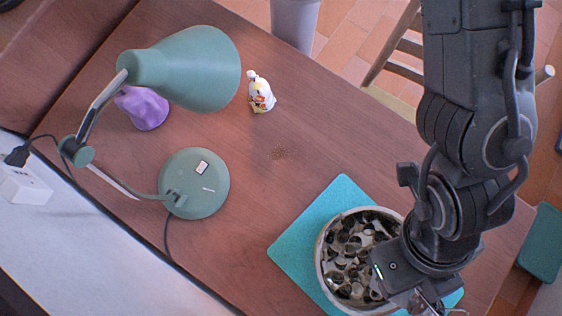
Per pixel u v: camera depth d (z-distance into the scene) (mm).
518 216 654
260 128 691
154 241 650
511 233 648
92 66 721
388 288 296
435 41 180
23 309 186
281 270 639
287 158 679
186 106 381
